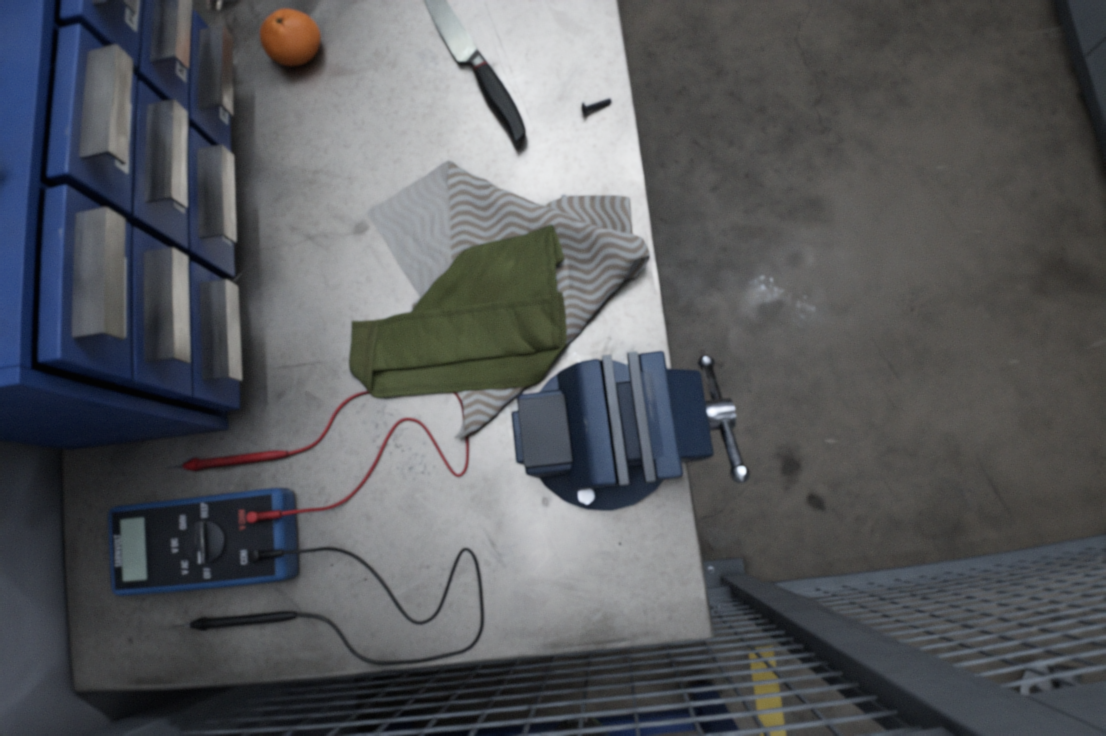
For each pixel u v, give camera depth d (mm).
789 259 1610
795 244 1615
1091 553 1261
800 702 1455
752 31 1710
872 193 1621
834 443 1536
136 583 651
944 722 473
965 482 1501
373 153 744
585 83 738
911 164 1625
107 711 726
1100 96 1531
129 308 540
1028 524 1476
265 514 643
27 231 462
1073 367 1521
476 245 704
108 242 484
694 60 1708
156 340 554
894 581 1333
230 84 699
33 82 479
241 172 752
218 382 658
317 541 681
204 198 661
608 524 663
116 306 486
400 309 713
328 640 665
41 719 633
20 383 443
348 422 698
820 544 1504
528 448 578
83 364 480
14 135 473
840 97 1665
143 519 660
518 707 731
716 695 1361
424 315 698
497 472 679
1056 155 1603
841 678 699
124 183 549
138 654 676
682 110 1689
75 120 492
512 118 717
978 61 1656
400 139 744
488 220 714
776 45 1699
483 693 1506
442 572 667
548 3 757
